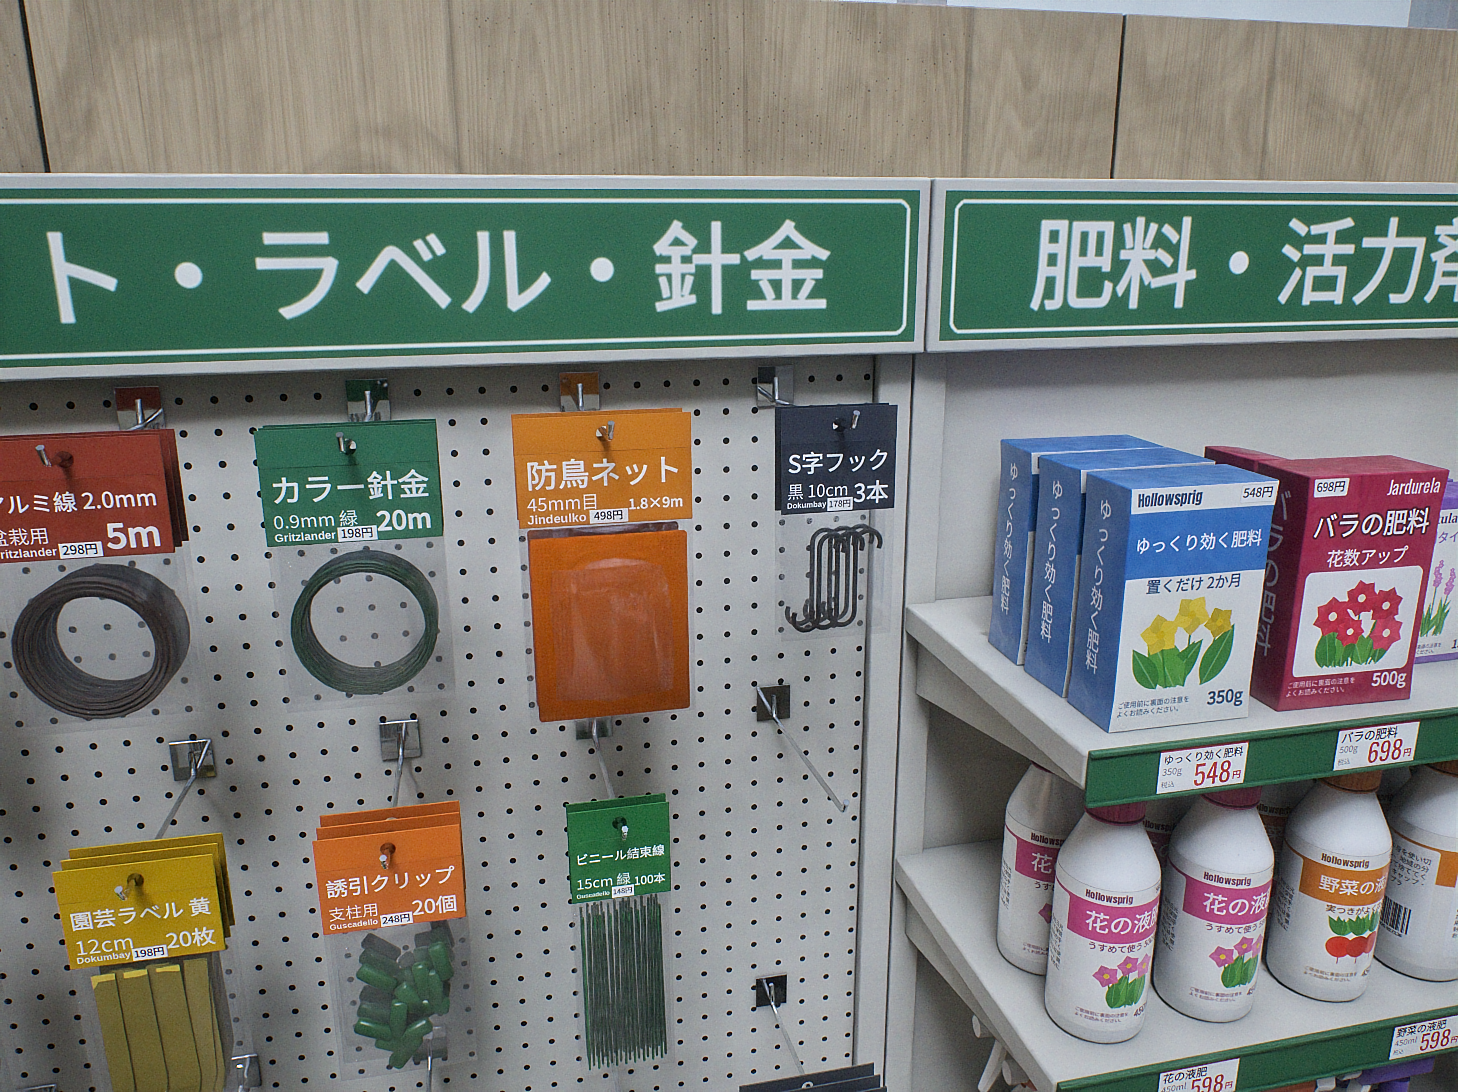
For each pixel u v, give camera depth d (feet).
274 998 3.212
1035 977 2.954
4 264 2.468
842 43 3.122
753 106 3.113
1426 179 3.660
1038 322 3.068
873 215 2.885
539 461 2.428
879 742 3.407
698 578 3.166
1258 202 3.124
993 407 3.233
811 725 3.375
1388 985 2.909
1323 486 2.409
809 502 2.568
